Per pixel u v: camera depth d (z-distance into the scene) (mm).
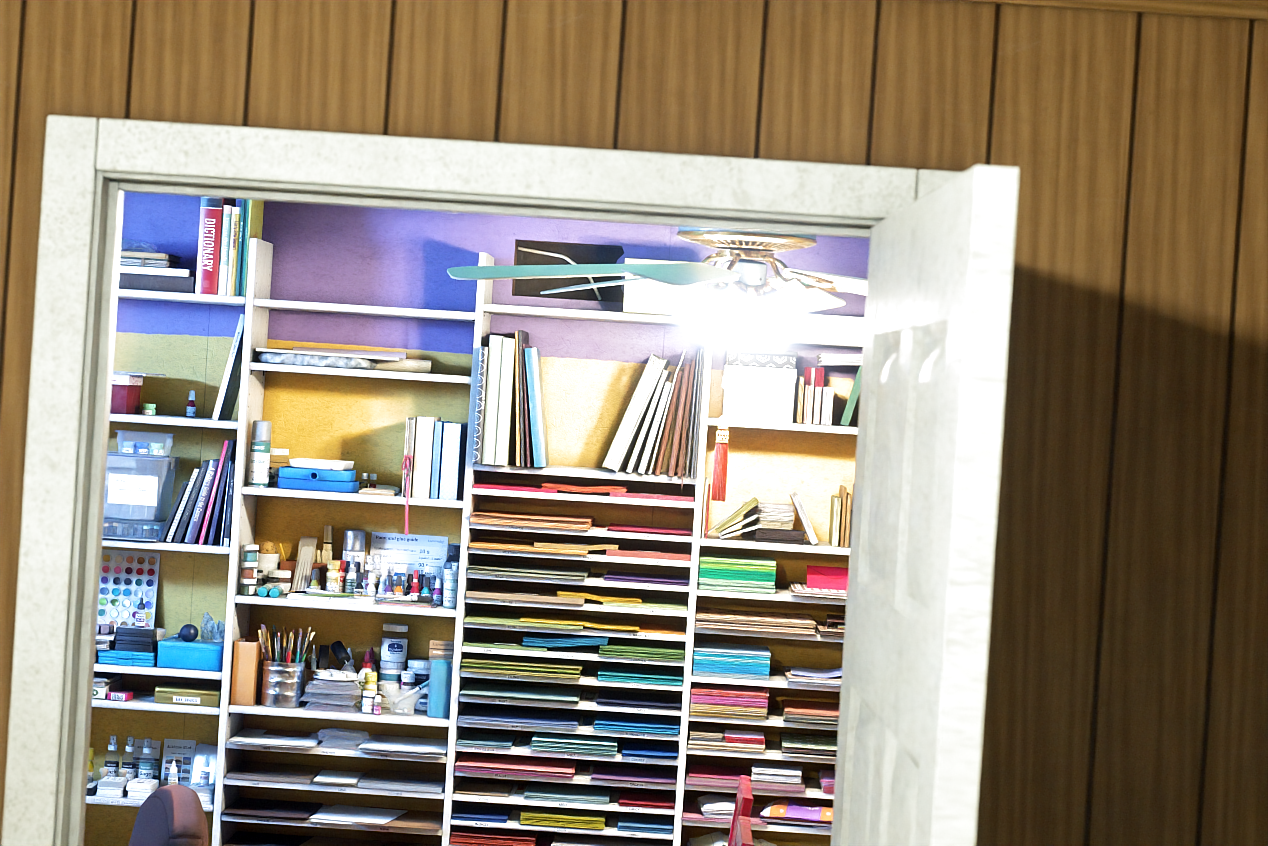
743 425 7515
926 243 2616
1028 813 3184
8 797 3195
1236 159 3174
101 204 3206
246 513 7658
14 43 3202
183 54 3198
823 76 3183
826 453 7801
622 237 7809
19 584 3193
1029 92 3178
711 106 3186
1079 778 3183
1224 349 3176
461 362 7820
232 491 7553
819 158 3184
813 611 7805
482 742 7548
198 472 7562
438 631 7827
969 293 2300
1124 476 3179
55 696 3193
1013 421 3181
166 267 7575
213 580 7839
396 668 7761
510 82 3190
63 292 3189
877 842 2707
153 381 7838
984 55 3179
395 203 3232
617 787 7819
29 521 3192
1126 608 3180
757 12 3184
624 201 3177
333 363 7545
